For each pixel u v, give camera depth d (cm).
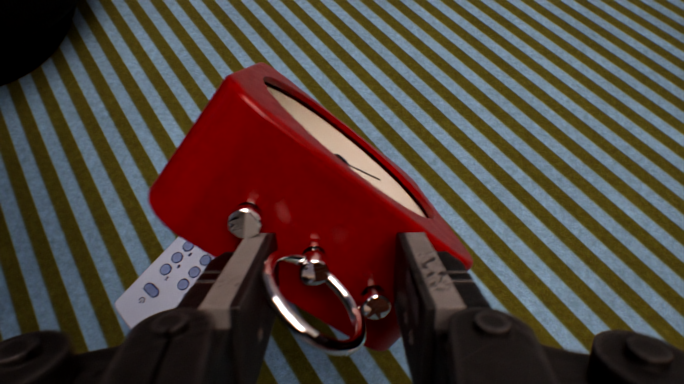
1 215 28.5
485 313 5.7
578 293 25.0
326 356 23.5
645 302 24.7
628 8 38.2
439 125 31.7
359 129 31.6
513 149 30.4
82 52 36.5
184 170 9.4
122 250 27.0
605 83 33.5
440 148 30.6
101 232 27.7
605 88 33.3
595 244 26.6
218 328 6.4
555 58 35.0
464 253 11.4
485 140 30.9
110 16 38.9
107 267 26.4
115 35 37.6
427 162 30.0
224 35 37.2
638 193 28.4
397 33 36.9
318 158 9.3
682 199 28.1
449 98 33.0
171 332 5.4
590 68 34.4
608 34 36.4
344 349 7.6
